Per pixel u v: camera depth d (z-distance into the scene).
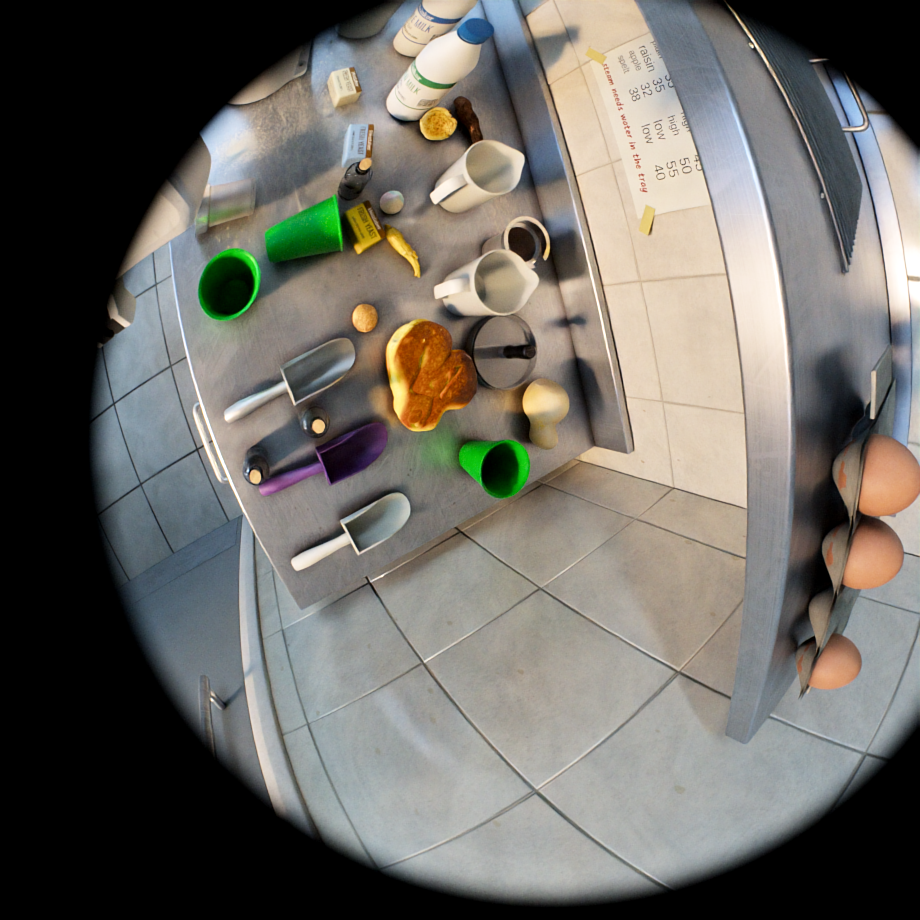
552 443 0.738
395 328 0.586
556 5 0.429
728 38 0.100
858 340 0.220
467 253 0.633
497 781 0.319
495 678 0.460
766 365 0.148
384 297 0.567
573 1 0.403
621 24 0.389
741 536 0.592
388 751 0.360
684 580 0.545
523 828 0.260
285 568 0.523
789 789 0.223
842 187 0.187
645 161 0.512
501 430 0.728
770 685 0.224
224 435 0.447
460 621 0.569
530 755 0.347
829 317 0.169
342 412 0.557
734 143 0.113
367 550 0.607
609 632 0.497
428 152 0.550
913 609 0.334
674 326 0.624
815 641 0.231
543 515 0.792
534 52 0.518
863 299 0.230
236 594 0.710
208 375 0.419
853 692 0.287
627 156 0.529
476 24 0.315
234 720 0.376
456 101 0.530
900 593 0.367
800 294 0.140
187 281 0.368
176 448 0.975
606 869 0.202
